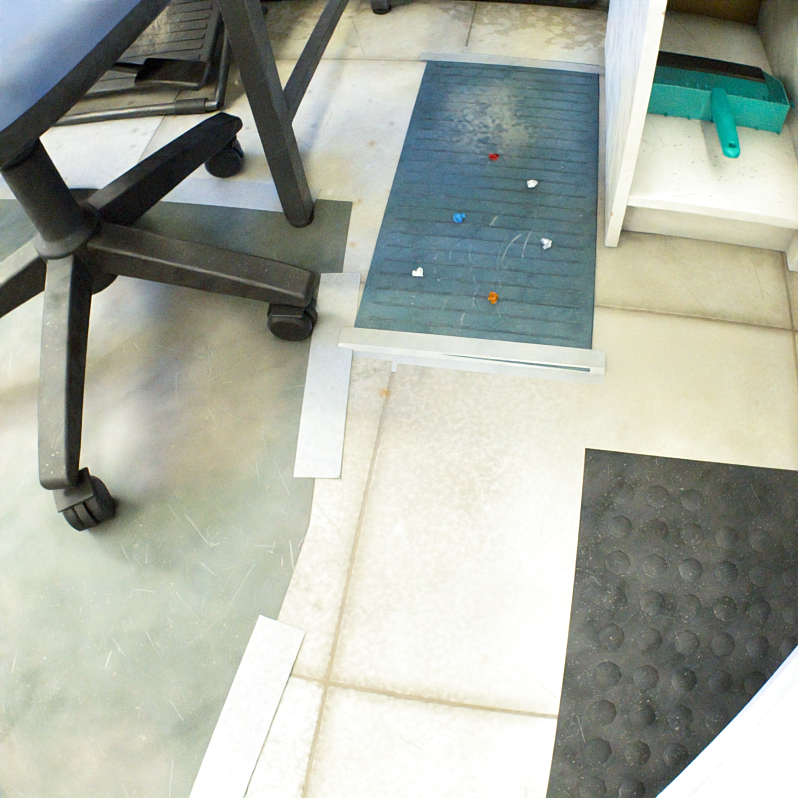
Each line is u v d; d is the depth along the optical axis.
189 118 1.021
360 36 1.092
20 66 0.390
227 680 0.619
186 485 0.721
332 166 0.936
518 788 0.556
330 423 0.744
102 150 1.006
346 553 0.675
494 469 0.707
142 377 0.791
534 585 0.646
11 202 0.972
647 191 0.757
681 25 0.923
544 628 0.626
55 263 0.704
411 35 1.082
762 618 0.604
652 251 0.827
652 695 0.583
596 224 0.849
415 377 0.765
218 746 0.588
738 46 0.895
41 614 0.658
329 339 0.796
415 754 0.578
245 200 0.916
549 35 1.060
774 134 0.798
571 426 0.723
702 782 0.428
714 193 0.751
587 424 0.723
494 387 0.752
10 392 0.797
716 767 0.432
